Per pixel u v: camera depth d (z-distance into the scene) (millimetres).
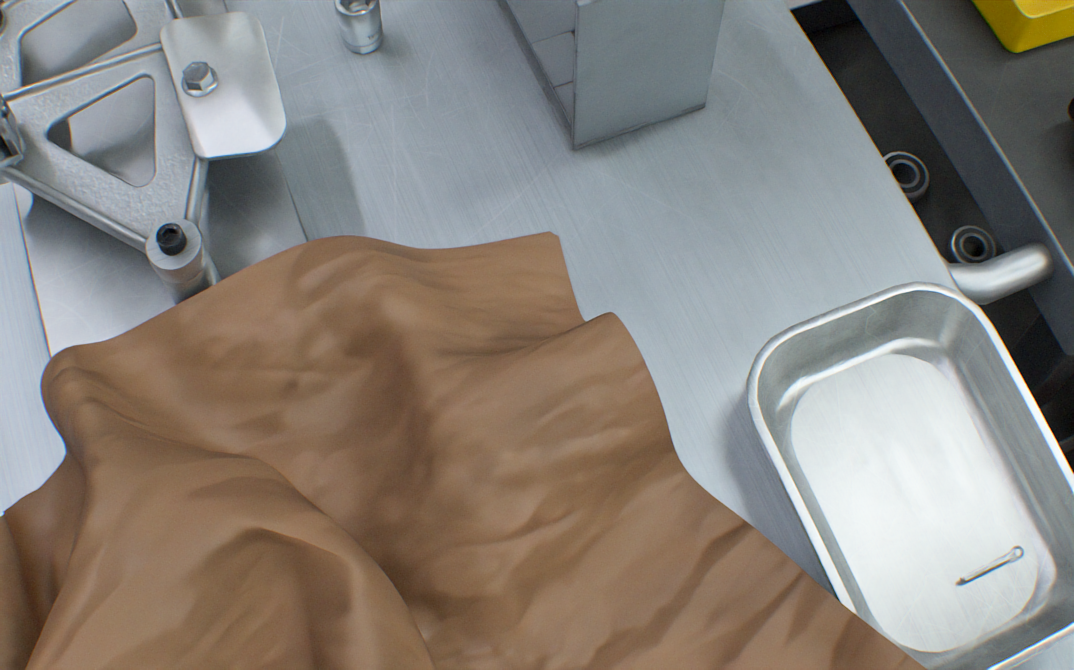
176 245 515
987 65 729
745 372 554
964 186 1070
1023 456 512
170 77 564
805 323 520
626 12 517
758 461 537
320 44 628
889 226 585
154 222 532
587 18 510
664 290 571
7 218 588
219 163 587
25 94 561
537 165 598
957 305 526
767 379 520
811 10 1105
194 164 543
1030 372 704
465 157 599
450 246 580
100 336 550
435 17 635
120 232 527
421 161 599
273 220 574
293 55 625
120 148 592
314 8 638
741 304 568
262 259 566
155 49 568
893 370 540
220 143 540
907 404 534
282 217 575
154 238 524
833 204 589
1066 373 700
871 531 510
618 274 574
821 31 1138
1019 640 479
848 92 1109
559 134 605
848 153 601
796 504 488
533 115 609
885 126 1095
